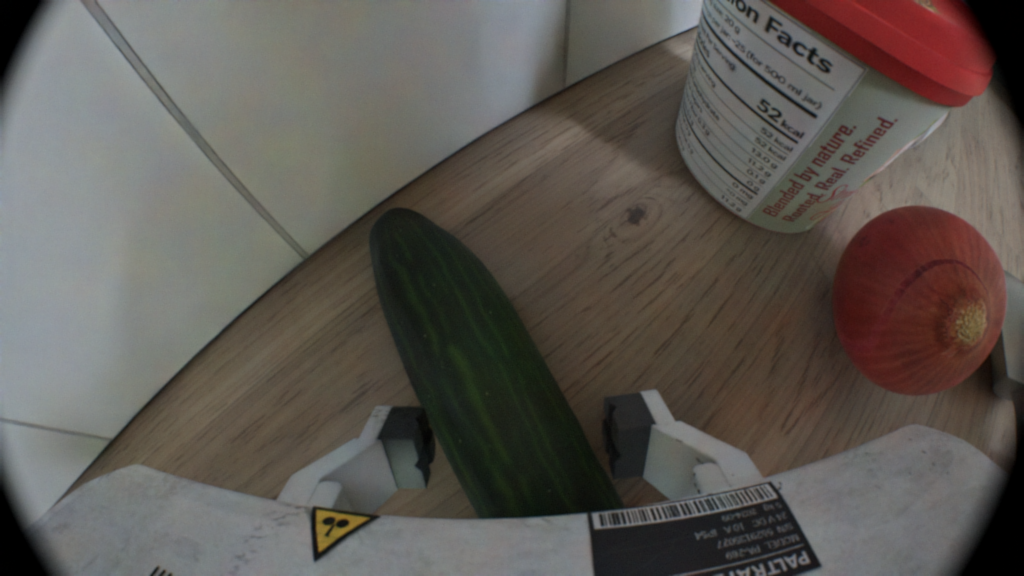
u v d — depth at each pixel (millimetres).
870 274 88
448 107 147
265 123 98
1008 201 149
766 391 121
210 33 66
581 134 175
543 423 92
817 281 137
